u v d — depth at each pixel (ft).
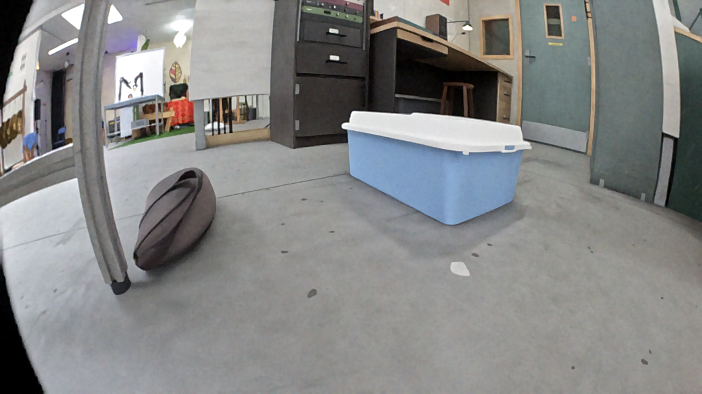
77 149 0.463
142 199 1.877
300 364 0.691
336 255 1.366
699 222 1.151
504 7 8.613
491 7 9.118
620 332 0.580
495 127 1.718
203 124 4.795
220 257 1.217
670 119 1.598
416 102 9.614
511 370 0.630
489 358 0.701
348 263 1.298
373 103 5.756
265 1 4.889
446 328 0.868
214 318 0.798
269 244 1.419
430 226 1.741
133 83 10.720
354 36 5.027
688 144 1.372
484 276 1.173
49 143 6.401
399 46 5.542
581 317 0.762
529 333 0.770
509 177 2.029
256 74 5.323
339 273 1.210
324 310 0.957
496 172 1.854
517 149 1.835
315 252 1.381
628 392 0.308
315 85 4.680
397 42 5.179
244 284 1.043
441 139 1.645
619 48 2.171
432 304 1.006
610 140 2.704
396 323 0.905
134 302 0.693
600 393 0.387
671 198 1.805
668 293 0.586
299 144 4.902
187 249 1.136
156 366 0.477
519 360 0.661
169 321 0.695
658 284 0.703
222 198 2.088
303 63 4.401
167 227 0.995
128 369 0.389
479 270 1.227
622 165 2.563
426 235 1.615
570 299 0.893
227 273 1.096
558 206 2.107
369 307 0.991
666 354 0.295
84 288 0.557
